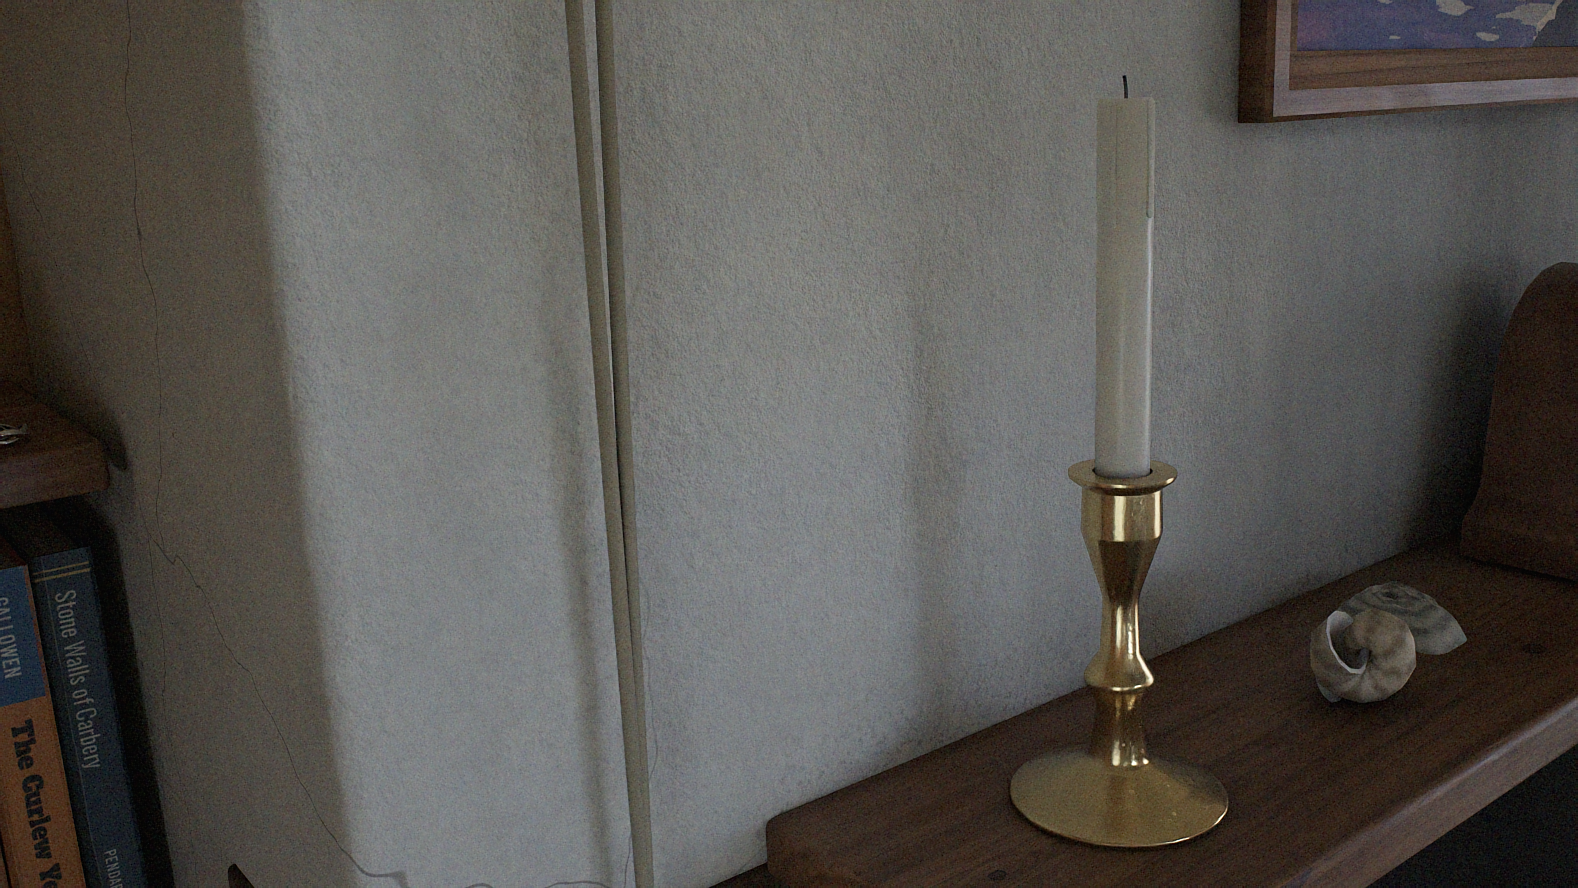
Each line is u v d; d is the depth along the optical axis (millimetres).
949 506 625
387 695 475
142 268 558
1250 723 653
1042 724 662
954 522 628
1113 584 561
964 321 612
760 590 567
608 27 454
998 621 656
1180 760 605
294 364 441
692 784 561
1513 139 883
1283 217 744
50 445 620
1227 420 741
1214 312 720
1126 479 546
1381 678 653
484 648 495
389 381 458
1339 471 817
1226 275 721
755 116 529
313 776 495
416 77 447
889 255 580
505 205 473
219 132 451
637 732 511
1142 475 550
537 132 476
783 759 589
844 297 569
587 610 518
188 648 610
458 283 467
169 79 485
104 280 614
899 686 624
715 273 529
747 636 566
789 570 574
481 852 507
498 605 495
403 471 466
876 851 558
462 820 500
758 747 579
